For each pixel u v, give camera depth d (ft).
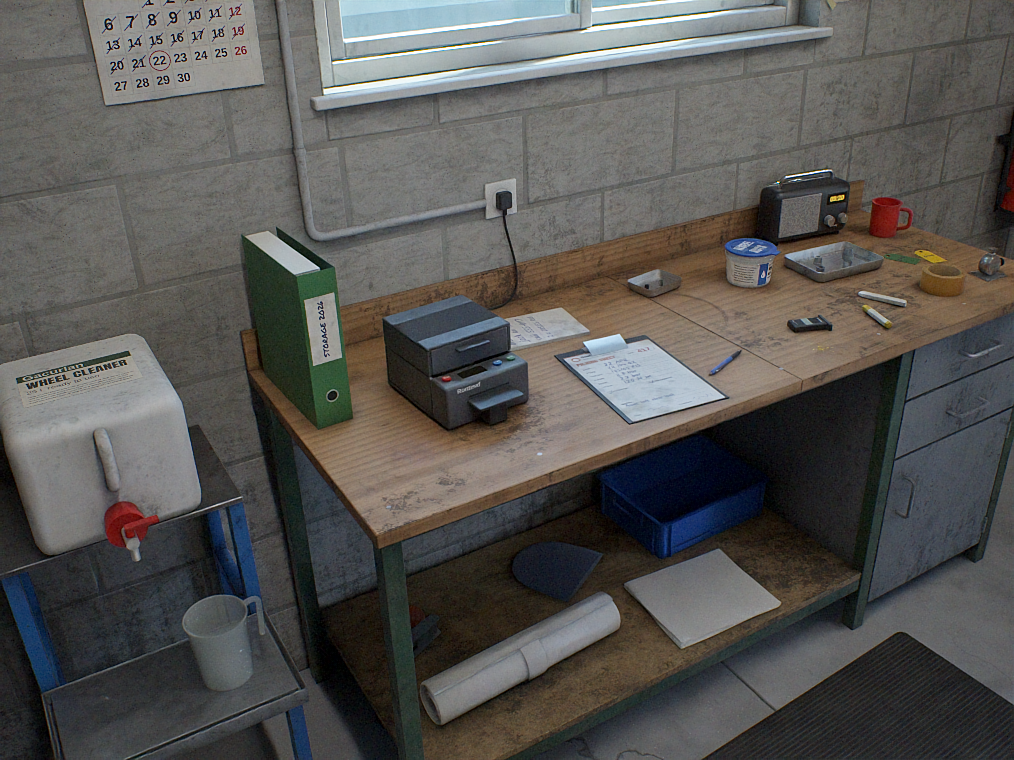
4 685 6.832
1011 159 10.359
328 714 7.793
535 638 7.116
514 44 7.191
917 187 9.983
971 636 8.337
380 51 6.720
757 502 8.819
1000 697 7.693
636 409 6.130
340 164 6.621
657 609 7.764
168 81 5.810
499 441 5.865
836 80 8.764
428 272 7.322
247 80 6.050
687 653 7.392
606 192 7.898
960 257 8.318
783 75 8.404
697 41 7.861
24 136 5.538
